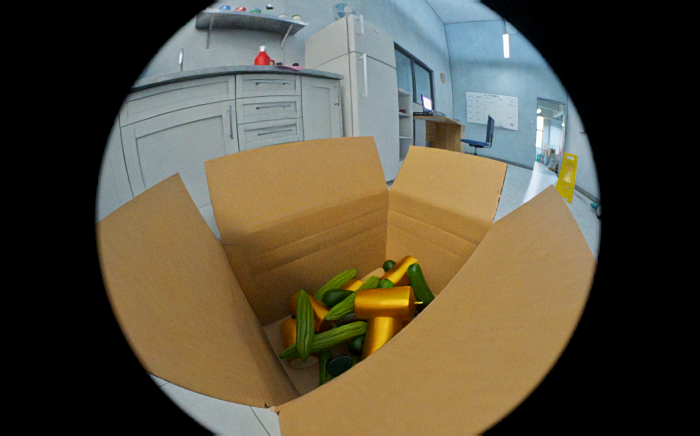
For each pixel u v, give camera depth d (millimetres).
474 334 80
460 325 100
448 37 3374
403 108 2357
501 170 346
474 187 390
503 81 3003
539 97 2431
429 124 2940
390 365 101
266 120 851
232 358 101
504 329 64
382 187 554
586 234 620
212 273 186
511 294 86
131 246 61
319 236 468
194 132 606
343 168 482
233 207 337
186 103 518
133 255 60
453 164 446
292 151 408
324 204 451
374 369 105
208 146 682
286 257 427
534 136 3007
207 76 536
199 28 587
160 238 103
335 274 545
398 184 553
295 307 411
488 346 62
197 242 191
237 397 69
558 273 60
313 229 451
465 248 407
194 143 624
